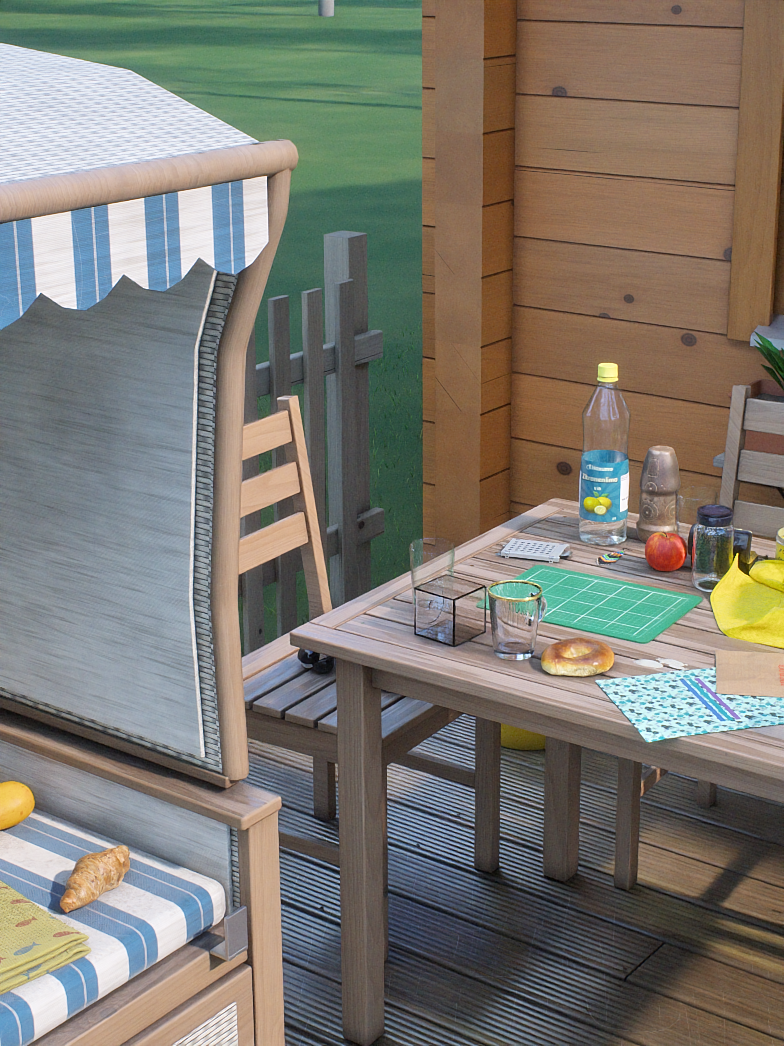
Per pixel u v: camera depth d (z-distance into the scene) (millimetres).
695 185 4198
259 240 2168
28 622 2655
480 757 3464
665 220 4268
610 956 3248
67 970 2307
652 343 4375
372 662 2692
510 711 2662
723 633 2755
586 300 4455
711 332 4274
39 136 2034
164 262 2044
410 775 3927
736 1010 3087
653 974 3192
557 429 4606
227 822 2461
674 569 3002
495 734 3441
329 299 4604
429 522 4936
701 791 3773
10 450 2578
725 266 4206
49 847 2607
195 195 2064
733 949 3267
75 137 2060
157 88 2275
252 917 2518
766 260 4119
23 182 1862
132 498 2452
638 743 2546
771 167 4053
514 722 2663
